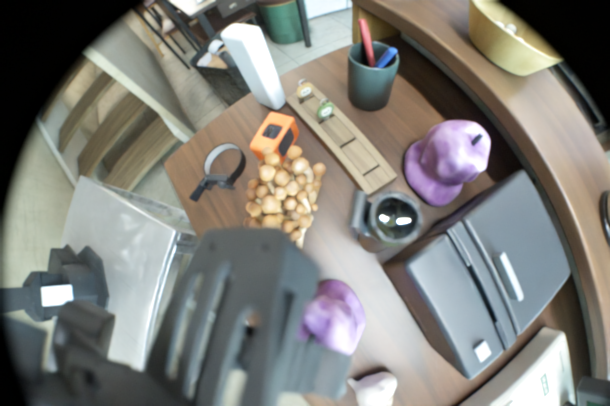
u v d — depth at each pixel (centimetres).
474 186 28.9
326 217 31.1
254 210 23.0
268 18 96.0
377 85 23.8
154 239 35.2
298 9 84.8
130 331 36.3
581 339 26.4
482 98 18.4
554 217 26.2
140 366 36.3
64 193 87.9
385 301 30.6
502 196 17.7
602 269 14.8
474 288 18.2
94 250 37.3
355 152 28.4
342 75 30.4
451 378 29.7
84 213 37.9
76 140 102.9
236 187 32.2
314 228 31.3
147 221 35.4
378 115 30.1
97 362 5.1
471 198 27.9
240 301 6.1
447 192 26.8
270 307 5.6
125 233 36.0
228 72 79.2
